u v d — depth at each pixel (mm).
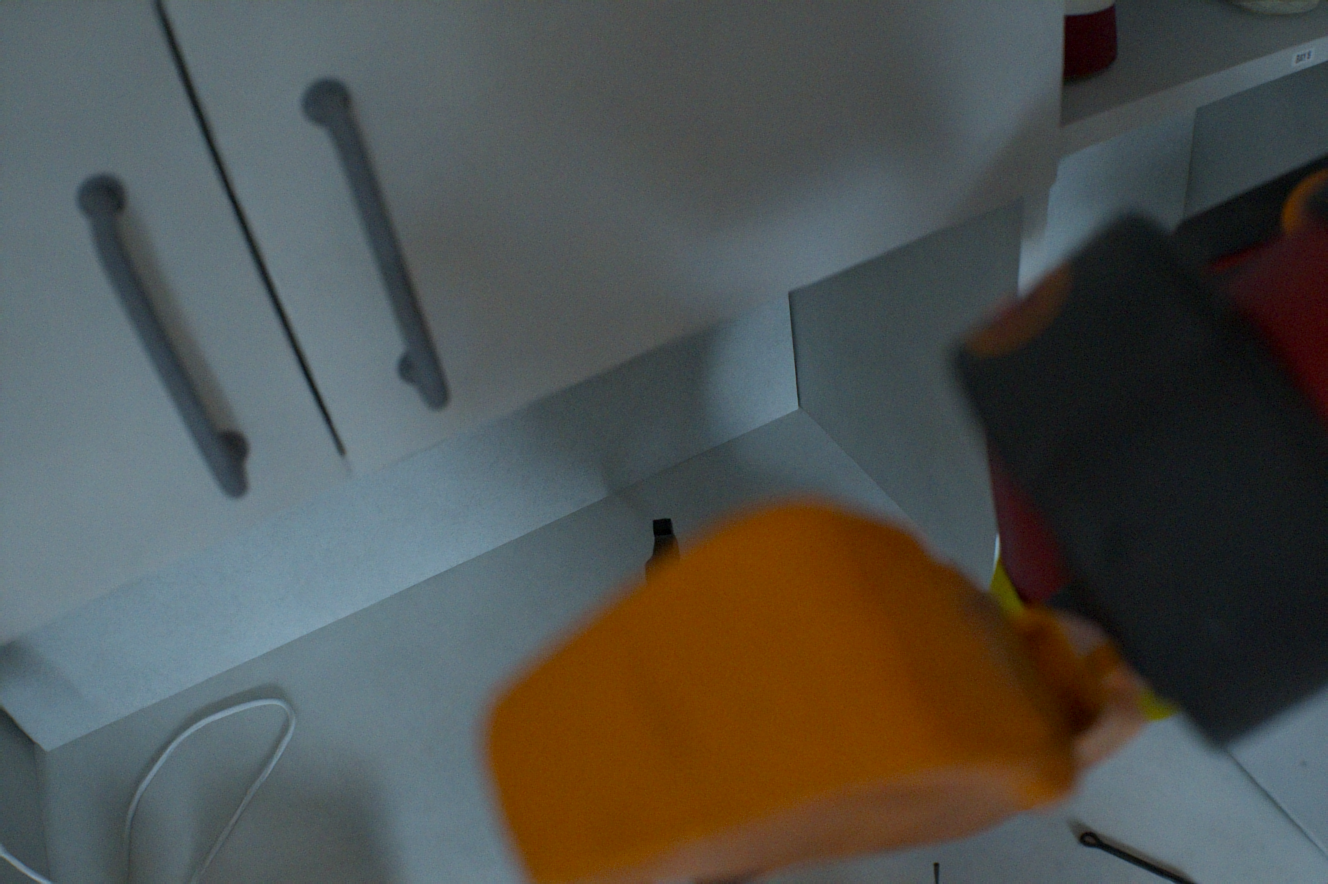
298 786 827
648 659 170
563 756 173
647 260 493
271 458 460
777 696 159
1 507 406
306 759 845
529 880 174
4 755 807
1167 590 177
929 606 191
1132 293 175
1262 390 168
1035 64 529
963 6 487
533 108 423
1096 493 180
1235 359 168
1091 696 249
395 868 765
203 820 810
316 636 940
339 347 445
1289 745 705
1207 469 174
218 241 393
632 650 172
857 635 165
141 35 333
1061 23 521
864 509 962
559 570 960
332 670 910
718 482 1011
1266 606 173
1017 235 634
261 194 390
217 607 879
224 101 362
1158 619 178
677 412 996
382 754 841
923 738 158
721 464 1028
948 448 829
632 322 510
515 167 435
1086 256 191
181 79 351
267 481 466
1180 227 442
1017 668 231
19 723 842
